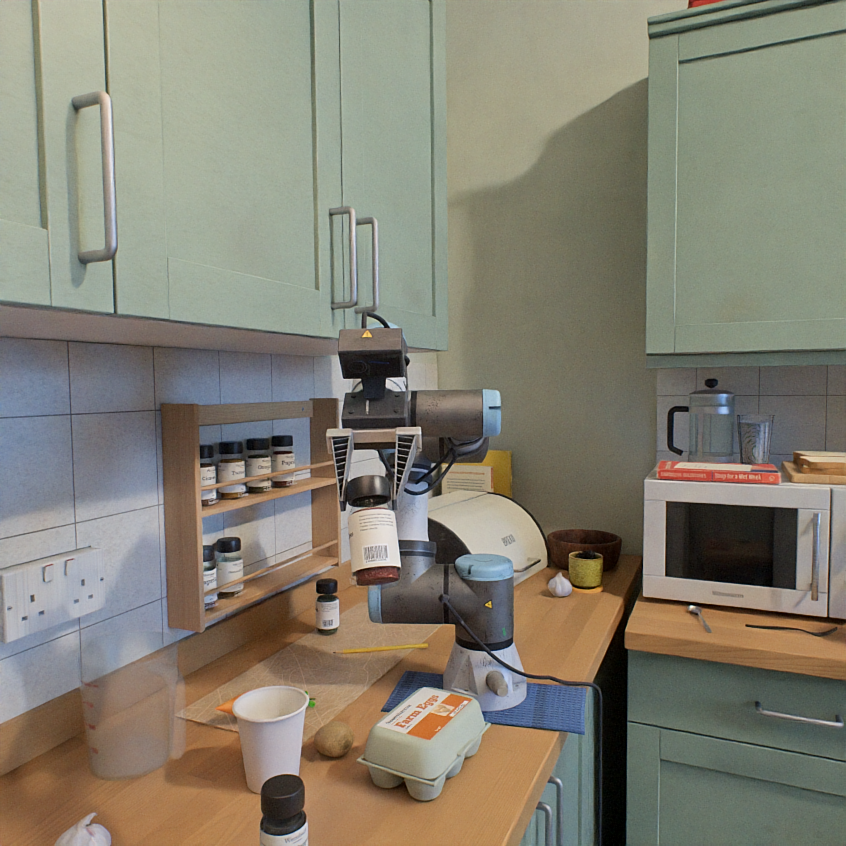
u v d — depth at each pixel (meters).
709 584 1.407
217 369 1.190
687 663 1.300
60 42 0.553
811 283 1.410
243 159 0.775
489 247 2.014
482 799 0.777
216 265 0.737
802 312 1.420
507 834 0.717
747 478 1.380
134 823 0.740
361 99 1.004
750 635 1.271
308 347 1.134
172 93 0.675
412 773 0.765
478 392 0.878
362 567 0.595
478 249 2.028
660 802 1.344
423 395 0.878
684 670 1.303
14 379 0.851
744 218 1.454
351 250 0.917
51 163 0.547
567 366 1.940
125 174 0.614
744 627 1.313
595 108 1.867
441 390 0.888
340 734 0.857
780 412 1.720
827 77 1.377
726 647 1.233
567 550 1.698
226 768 0.845
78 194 0.570
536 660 1.166
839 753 1.204
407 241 1.174
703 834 1.315
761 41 1.414
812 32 1.377
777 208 1.427
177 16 0.679
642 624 1.335
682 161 1.497
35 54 0.540
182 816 0.752
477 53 1.994
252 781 0.792
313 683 1.078
